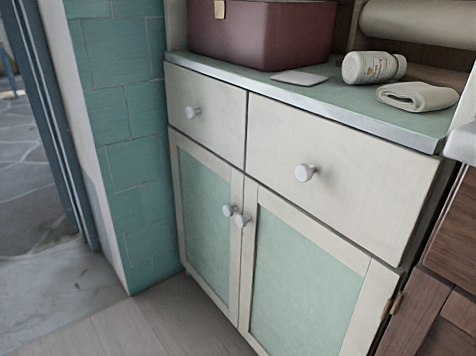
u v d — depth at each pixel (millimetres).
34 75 1012
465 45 507
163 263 1172
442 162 360
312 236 563
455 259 349
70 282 1191
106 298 1133
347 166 458
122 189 935
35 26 892
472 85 325
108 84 784
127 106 838
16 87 3363
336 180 482
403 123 391
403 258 437
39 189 1727
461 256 343
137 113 863
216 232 884
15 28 985
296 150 530
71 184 1212
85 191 1195
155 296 1147
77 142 1024
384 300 478
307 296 640
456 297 361
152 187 998
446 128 380
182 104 799
